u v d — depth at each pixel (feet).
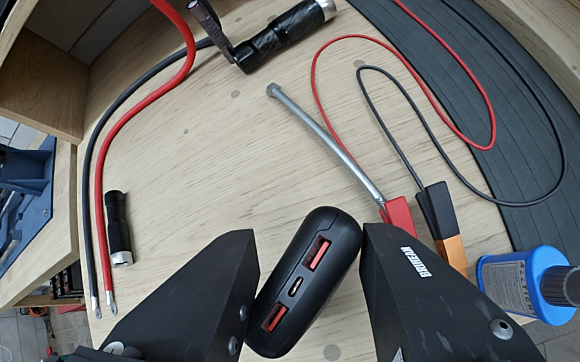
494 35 0.317
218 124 0.765
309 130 0.610
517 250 0.326
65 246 1.228
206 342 0.193
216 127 0.768
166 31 0.996
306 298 0.271
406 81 0.470
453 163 0.418
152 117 0.943
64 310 4.425
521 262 0.236
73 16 1.046
